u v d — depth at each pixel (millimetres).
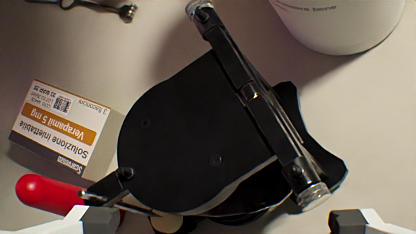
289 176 268
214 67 313
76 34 526
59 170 479
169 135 310
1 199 498
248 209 332
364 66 393
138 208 358
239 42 446
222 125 298
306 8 337
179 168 300
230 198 339
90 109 448
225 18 459
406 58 381
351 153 376
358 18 348
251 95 293
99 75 496
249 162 284
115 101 478
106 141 445
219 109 303
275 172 333
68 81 510
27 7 573
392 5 360
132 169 310
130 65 485
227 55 309
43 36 546
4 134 524
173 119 313
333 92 397
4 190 500
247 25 448
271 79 422
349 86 393
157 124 316
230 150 291
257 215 375
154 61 475
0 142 523
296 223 375
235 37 449
